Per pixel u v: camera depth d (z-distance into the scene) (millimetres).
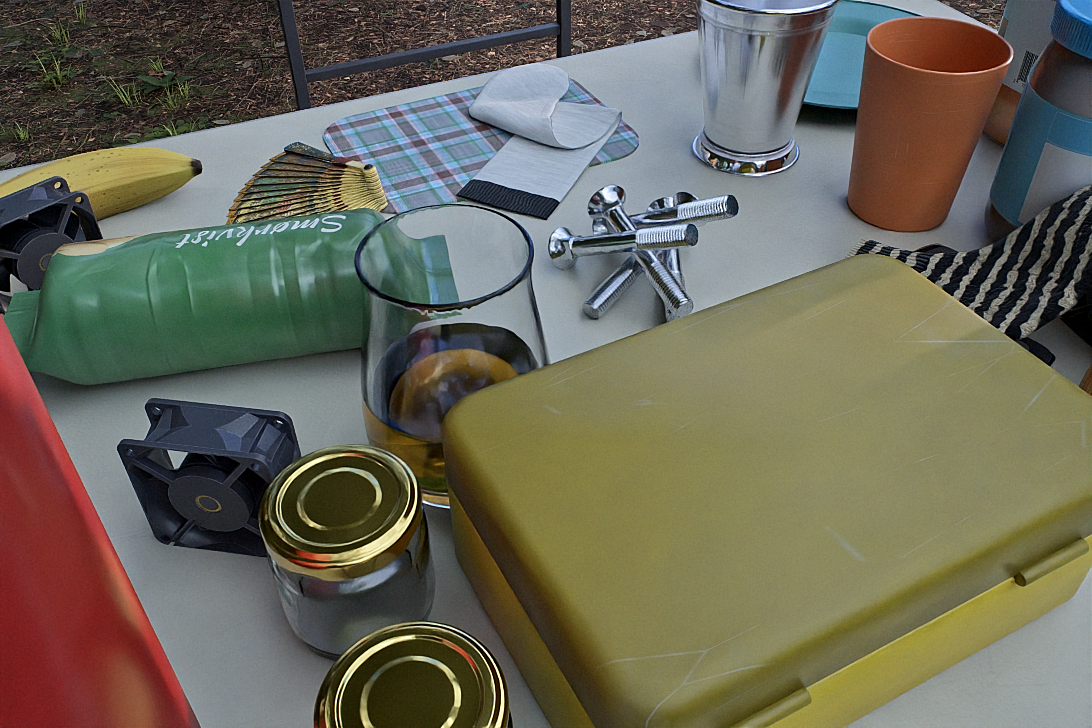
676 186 603
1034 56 585
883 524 300
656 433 331
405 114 677
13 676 182
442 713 276
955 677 349
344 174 583
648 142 646
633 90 704
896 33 545
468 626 368
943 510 304
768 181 606
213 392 469
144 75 2315
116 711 215
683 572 288
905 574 287
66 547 192
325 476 345
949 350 361
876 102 522
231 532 402
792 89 575
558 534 299
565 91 695
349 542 323
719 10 547
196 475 366
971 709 340
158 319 437
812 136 648
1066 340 487
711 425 334
